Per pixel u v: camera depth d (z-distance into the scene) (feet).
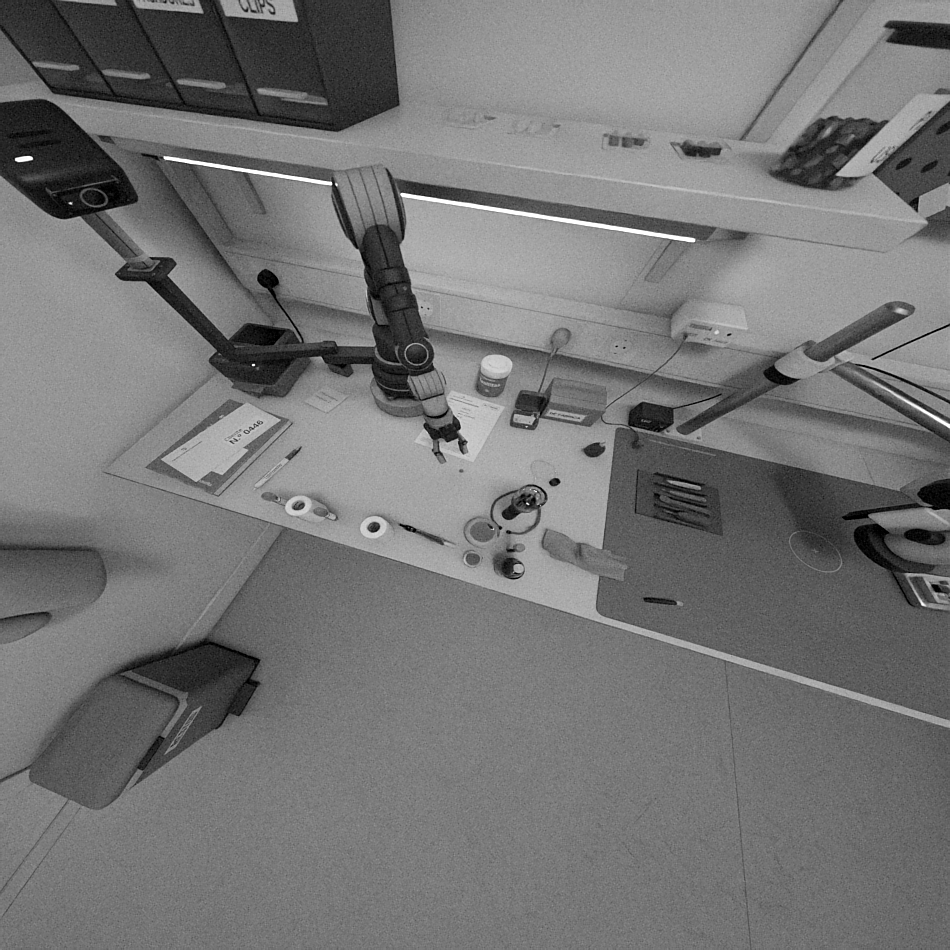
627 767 2.921
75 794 1.946
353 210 0.746
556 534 1.638
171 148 1.012
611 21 0.866
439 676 3.247
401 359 0.990
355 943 2.337
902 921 2.488
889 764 3.001
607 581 1.547
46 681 2.018
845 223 0.699
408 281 0.880
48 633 1.926
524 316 1.722
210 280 2.066
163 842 2.570
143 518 2.233
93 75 0.987
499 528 1.659
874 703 1.323
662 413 1.988
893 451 2.055
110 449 1.878
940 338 1.365
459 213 1.439
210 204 1.734
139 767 2.062
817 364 1.298
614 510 1.759
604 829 2.700
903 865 2.651
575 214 0.869
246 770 2.817
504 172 0.786
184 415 2.021
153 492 2.232
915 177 0.943
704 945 2.391
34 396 1.494
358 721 3.029
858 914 2.499
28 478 1.580
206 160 1.016
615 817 2.742
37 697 2.002
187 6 0.721
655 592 1.527
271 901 2.428
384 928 2.379
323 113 0.886
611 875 2.562
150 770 2.205
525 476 1.866
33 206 1.290
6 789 1.995
